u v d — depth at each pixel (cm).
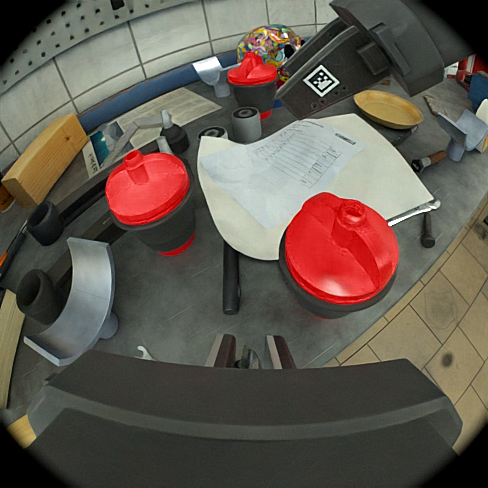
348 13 8.0
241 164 37.8
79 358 5.6
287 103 12.7
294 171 35.7
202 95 55.8
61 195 42.2
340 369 6.0
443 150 34.9
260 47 43.6
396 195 30.9
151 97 59.0
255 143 40.9
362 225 15.7
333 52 9.8
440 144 38.0
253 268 28.8
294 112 13.1
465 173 33.3
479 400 70.7
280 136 40.7
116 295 28.8
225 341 11.2
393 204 30.3
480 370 79.1
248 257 29.6
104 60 47.2
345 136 36.0
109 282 23.4
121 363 5.8
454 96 51.4
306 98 12.2
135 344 25.2
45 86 42.2
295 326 24.6
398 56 7.2
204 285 28.3
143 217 22.7
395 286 25.2
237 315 26.0
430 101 46.8
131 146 46.5
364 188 31.8
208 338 25.0
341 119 39.3
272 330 24.7
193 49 57.5
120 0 33.8
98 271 23.6
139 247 32.4
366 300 16.9
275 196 34.0
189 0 44.0
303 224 19.1
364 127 37.6
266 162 38.1
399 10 5.9
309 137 36.5
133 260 31.3
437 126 41.5
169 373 5.7
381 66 9.1
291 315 25.3
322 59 10.2
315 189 33.4
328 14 64.1
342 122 38.7
